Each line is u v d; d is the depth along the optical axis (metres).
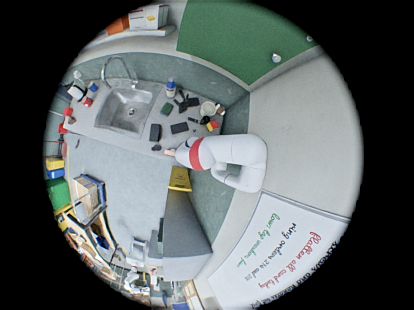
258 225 0.225
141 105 0.610
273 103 0.281
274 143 0.272
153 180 1.330
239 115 0.535
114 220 0.964
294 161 0.184
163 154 0.561
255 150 0.154
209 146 0.229
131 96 0.515
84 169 0.722
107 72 0.232
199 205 0.790
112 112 0.480
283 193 0.194
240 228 0.295
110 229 0.868
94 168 0.855
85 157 0.740
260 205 0.257
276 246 0.120
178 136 0.591
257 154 0.156
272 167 0.263
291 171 0.188
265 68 0.165
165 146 0.564
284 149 0.227
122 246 0.907
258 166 0.214
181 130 0.560
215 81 0.447
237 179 0.271
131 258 0.551
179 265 0.275
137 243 1.001
